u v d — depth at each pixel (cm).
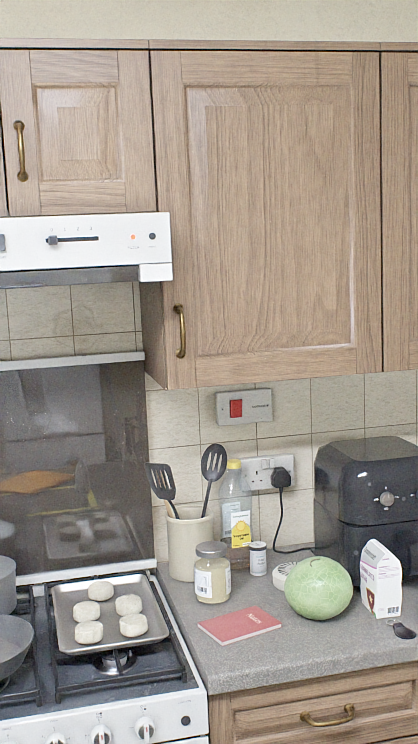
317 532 212.3
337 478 195.7
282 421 221.1
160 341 183.1
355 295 186.7
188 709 160.9
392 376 226.5
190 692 161.1
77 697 160.5
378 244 186.0
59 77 165.1
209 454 212.4
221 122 174.0
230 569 212.9
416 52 183.3
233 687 163.2
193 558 204.8
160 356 184.7
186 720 160.7
